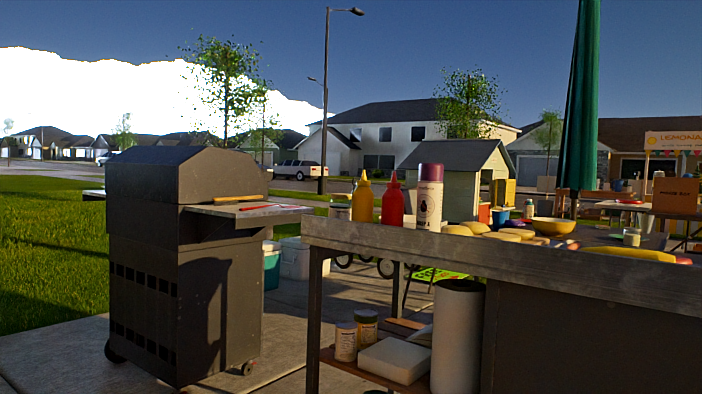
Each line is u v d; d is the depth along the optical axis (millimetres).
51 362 2321
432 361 1130
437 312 1107
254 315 2209
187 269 1891
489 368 979
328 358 1308
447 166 5637
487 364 981
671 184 4367
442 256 1016
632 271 791
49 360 2343
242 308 2145
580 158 2768
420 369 1207
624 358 822
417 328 1582
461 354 1070
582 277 840
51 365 2288
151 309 2003
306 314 3217
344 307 3409
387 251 1107
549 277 878
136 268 2073
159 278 1956
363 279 4279
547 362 906
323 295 3703
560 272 864
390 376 1187
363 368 1241
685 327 765
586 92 2740
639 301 786
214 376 2238
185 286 1890
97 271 4150
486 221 5853
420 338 1371
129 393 2045
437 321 1106
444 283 1131
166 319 1928
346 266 4641
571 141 2797
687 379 766
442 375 1093
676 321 772
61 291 3500
